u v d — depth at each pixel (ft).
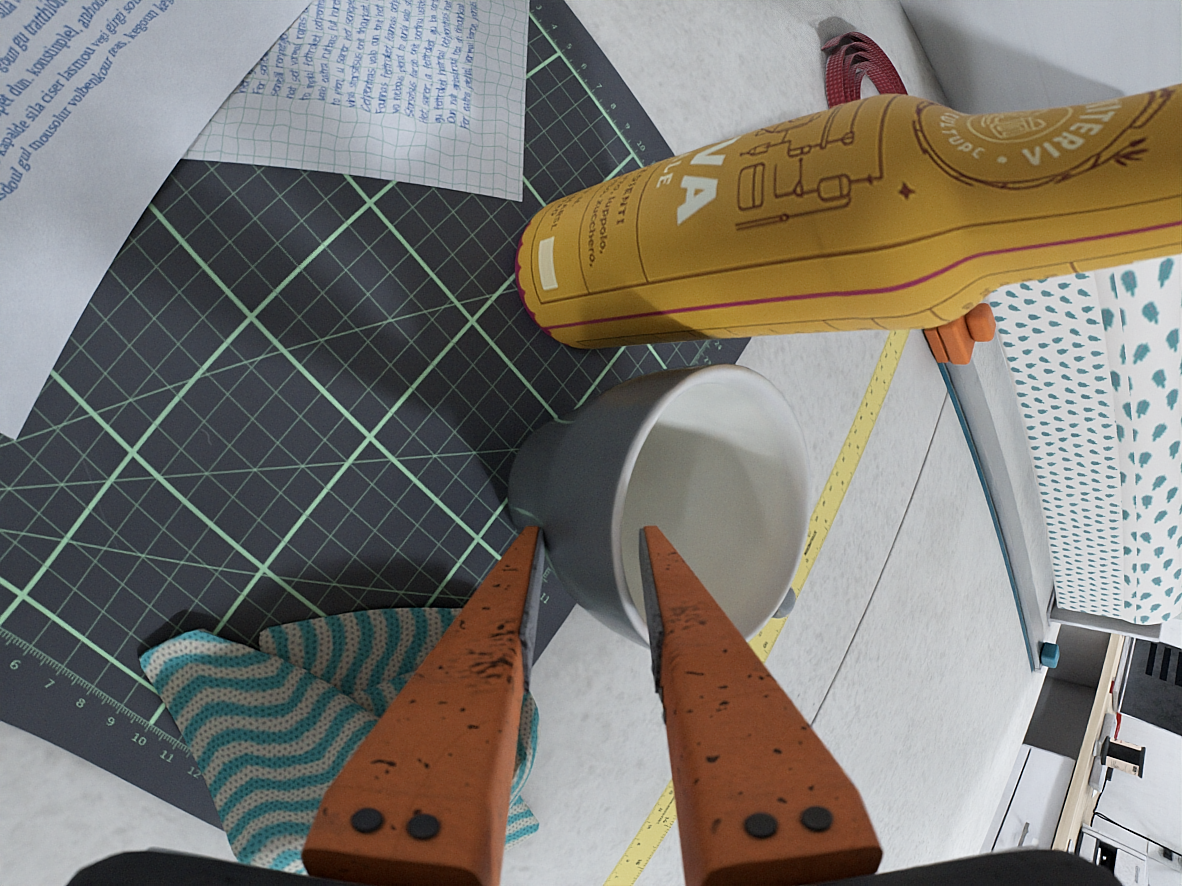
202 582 0.531
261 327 0.556
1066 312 1.375
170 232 0.494
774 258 0.451
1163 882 5.424
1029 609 2.117
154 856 0.209
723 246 0.480
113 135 0.446
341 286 0.601
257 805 0.479
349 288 0.606
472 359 0.693
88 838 0.461
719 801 0.267
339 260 0.597
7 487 0.419
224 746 0.516
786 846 0.237
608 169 0.790
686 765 0.304
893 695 1.415
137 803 0.488
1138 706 5.702
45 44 0.411
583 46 0.755
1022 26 1.240
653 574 0.505
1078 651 6.335
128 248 0.471
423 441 0.664
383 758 0.293
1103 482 1.727
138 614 0.492
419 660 0.660
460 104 0.659
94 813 0.465
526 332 0.732
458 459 0.690
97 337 0.462
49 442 0.440
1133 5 1.105
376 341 0.627
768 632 1.057
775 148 0.439
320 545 0.602
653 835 0.925
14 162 0.404
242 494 0.554
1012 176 0.322
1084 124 0.290
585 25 0.765
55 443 0.443
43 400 0.435
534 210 0.729
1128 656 5.820
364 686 0.626
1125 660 5.643
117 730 0.474
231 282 0.535
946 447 1.489
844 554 1.195
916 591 1.432
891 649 1.374
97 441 0.467
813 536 1.119
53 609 0.443
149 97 0.461
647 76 0.834
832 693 1.218
